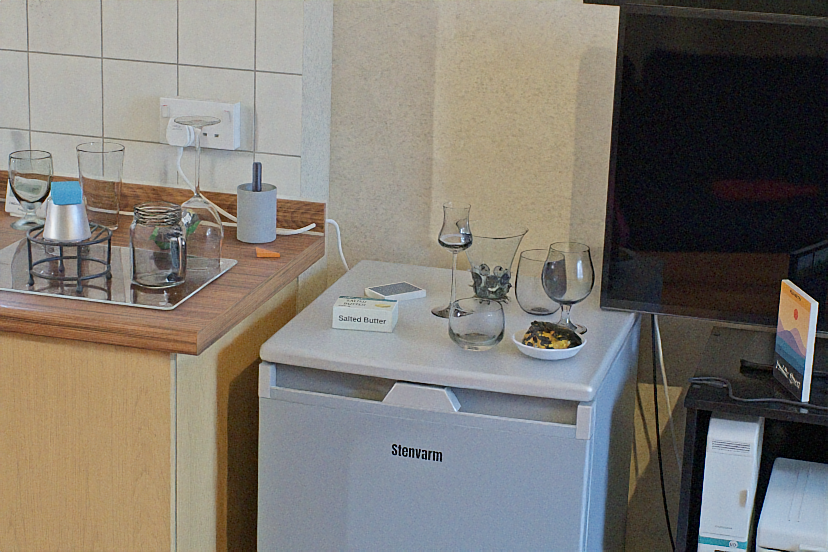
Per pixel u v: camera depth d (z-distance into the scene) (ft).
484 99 10.997
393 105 11.162
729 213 10.029
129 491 9.426
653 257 10.210
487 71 10.947
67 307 9.317
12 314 9.263
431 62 11.026
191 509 9.659
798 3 10.337
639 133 10.049
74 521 9.564
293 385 9.663
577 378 9.232
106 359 9.260
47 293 9.468
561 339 9.471
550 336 9.483
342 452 9.581
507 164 11.063
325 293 10.507
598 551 9.991
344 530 9.697
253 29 10.681
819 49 9.670
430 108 11.103
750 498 9.645
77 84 11.079
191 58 10.834
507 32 10.851
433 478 9.471
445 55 10.991
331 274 11.566
